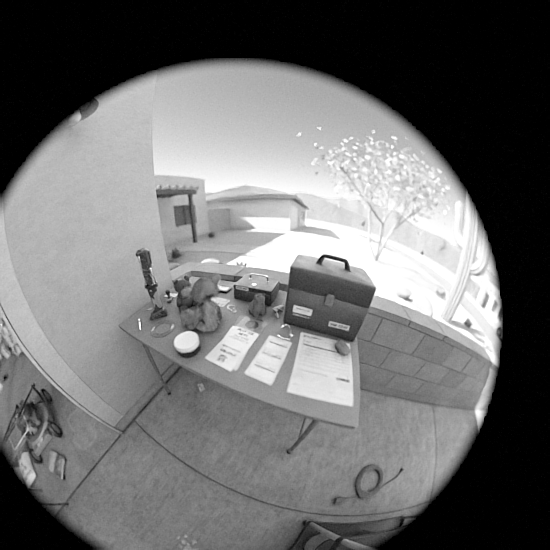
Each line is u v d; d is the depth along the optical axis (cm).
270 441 84.8
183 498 53.0
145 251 55.4
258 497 54.6
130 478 56.8
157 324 70.7
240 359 52.9
